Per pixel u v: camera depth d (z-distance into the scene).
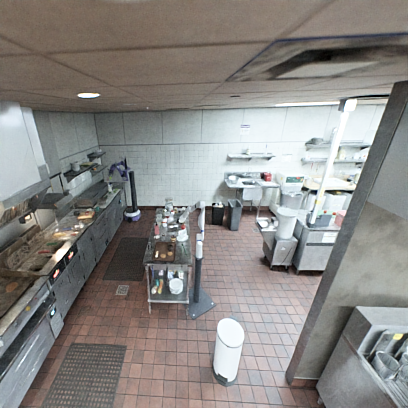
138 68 0.653
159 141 5.701
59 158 3.970
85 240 3.546
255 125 5.374
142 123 5.538
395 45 0.565
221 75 0.811
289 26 0.374
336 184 5.154
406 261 1.512
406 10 0.322
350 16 0.337
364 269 1.565
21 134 1.707
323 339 1.911
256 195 5.454
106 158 5.997
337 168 5.682
